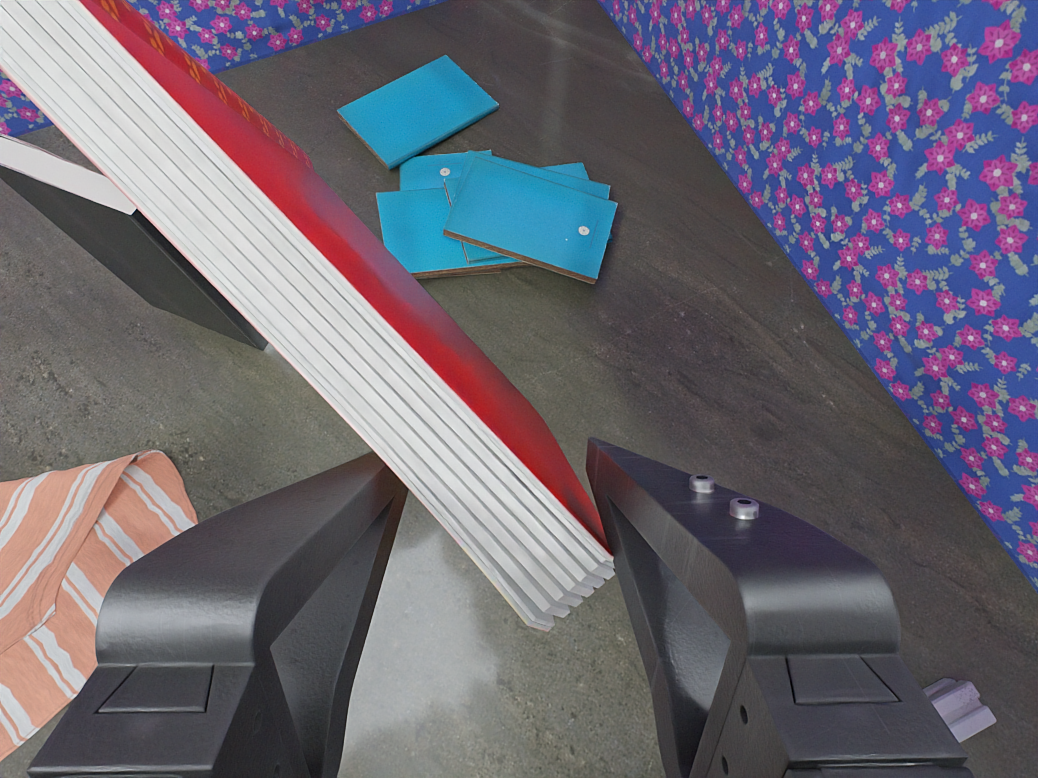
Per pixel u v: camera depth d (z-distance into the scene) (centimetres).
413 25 74.7
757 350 56.5
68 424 55.4
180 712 6.4
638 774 43.8
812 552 7.6
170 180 10.4
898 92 42.2
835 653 7.0
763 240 61.2
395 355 11.2
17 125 68.3
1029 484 44.6
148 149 10.2
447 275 60.4
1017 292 39.8
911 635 46.9
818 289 58.0
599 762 44.1
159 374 57.1
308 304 10.9
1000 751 43.8
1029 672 45.7
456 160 65.2
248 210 10.5
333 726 9.7
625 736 44.7
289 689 9.8
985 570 48.5
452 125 66.8
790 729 6.2
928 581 48.3
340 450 53.8
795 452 52.7
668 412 54.4
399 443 11.6
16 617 48.4
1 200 65.7
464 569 49.6
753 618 6.9
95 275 61.6
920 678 45.7
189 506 52.0
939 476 51.6
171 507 52.0
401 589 49.1
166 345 58.3
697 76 62.7
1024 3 33.1
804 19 47.3
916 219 44.8
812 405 54.3
